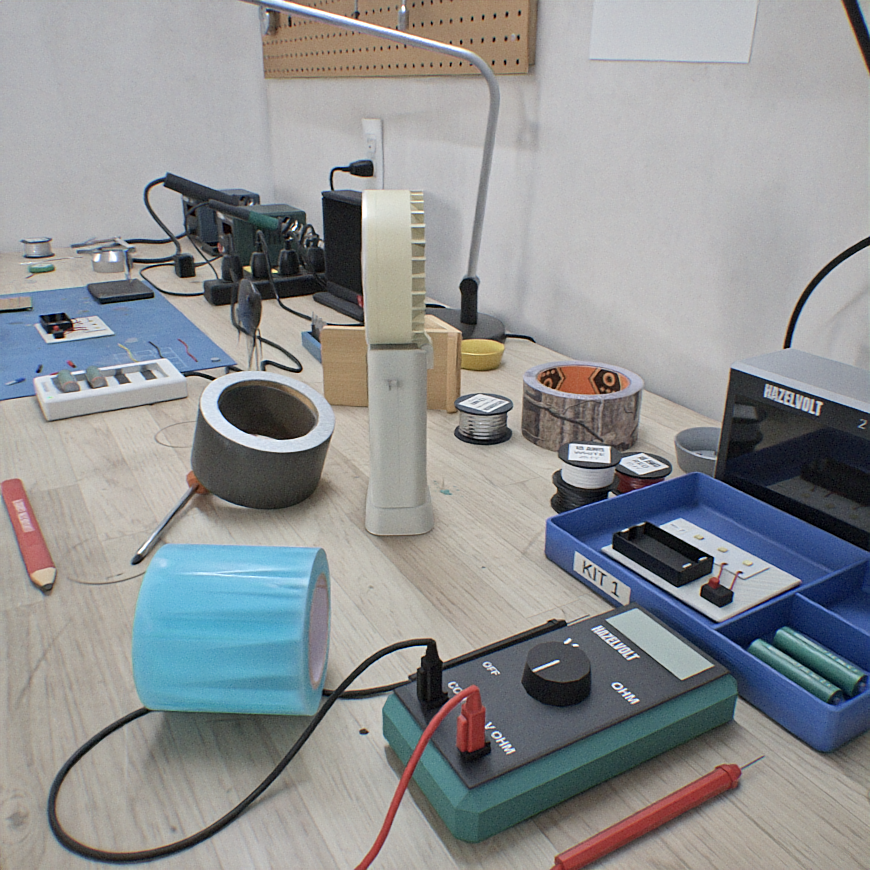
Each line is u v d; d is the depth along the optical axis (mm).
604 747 368
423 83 1188
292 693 384
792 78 679
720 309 791
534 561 560
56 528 599
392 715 388
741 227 752
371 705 429
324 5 1376
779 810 368
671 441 751
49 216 1618
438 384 811
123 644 475
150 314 1150
